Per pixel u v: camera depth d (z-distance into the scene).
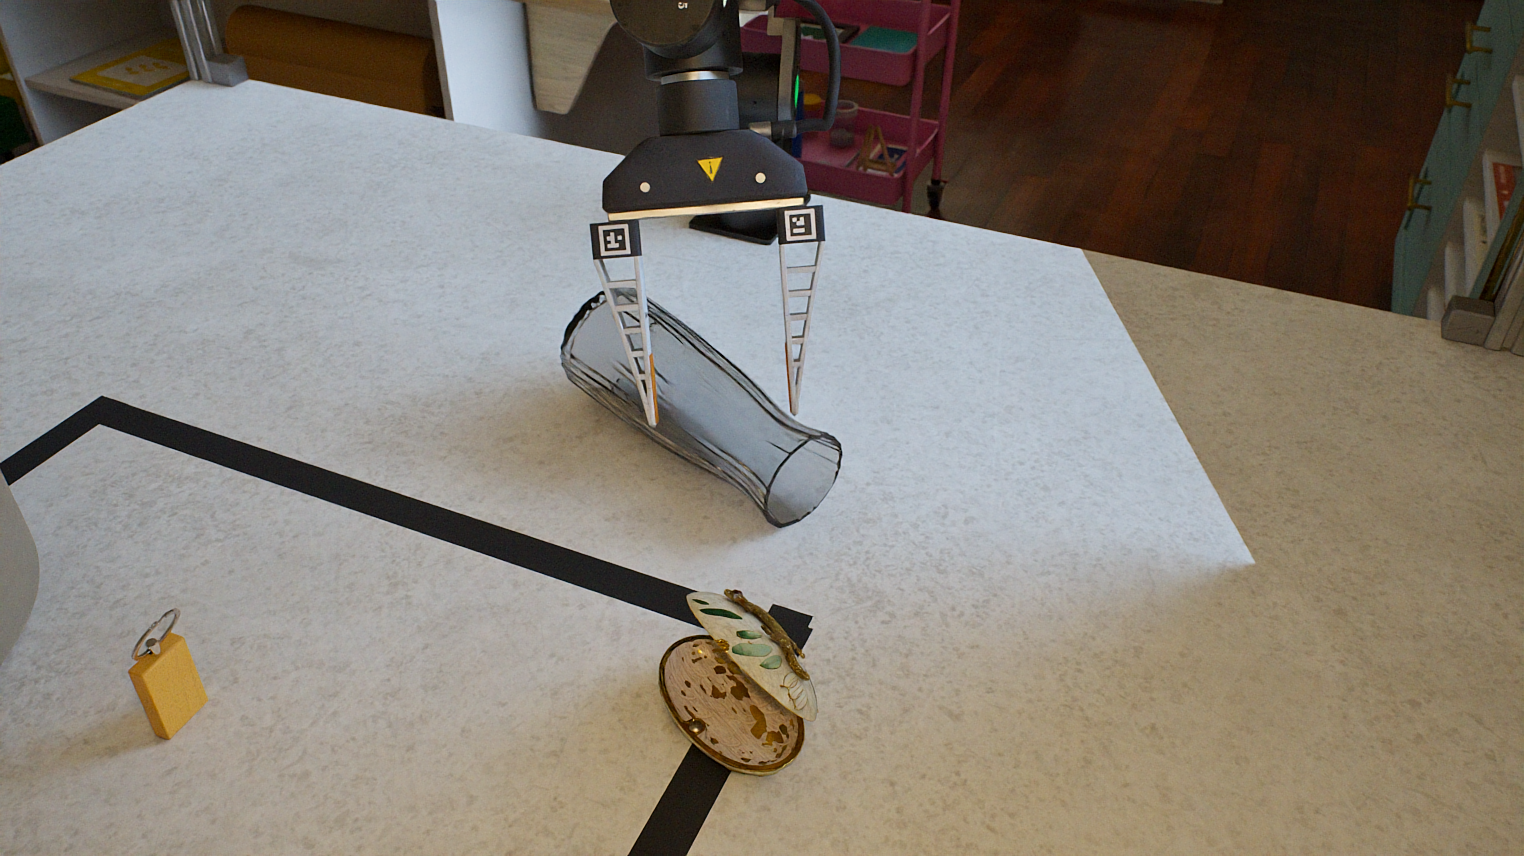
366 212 1.081
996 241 1.049
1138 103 3.657
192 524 0.742
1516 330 0.908
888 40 2.802
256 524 0.743
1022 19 4.276
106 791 0.586
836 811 0.581
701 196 0.711
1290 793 0.592
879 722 0.625
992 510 0.761
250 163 1.161
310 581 0.704
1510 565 0.725
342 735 0.614
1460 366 0.899
